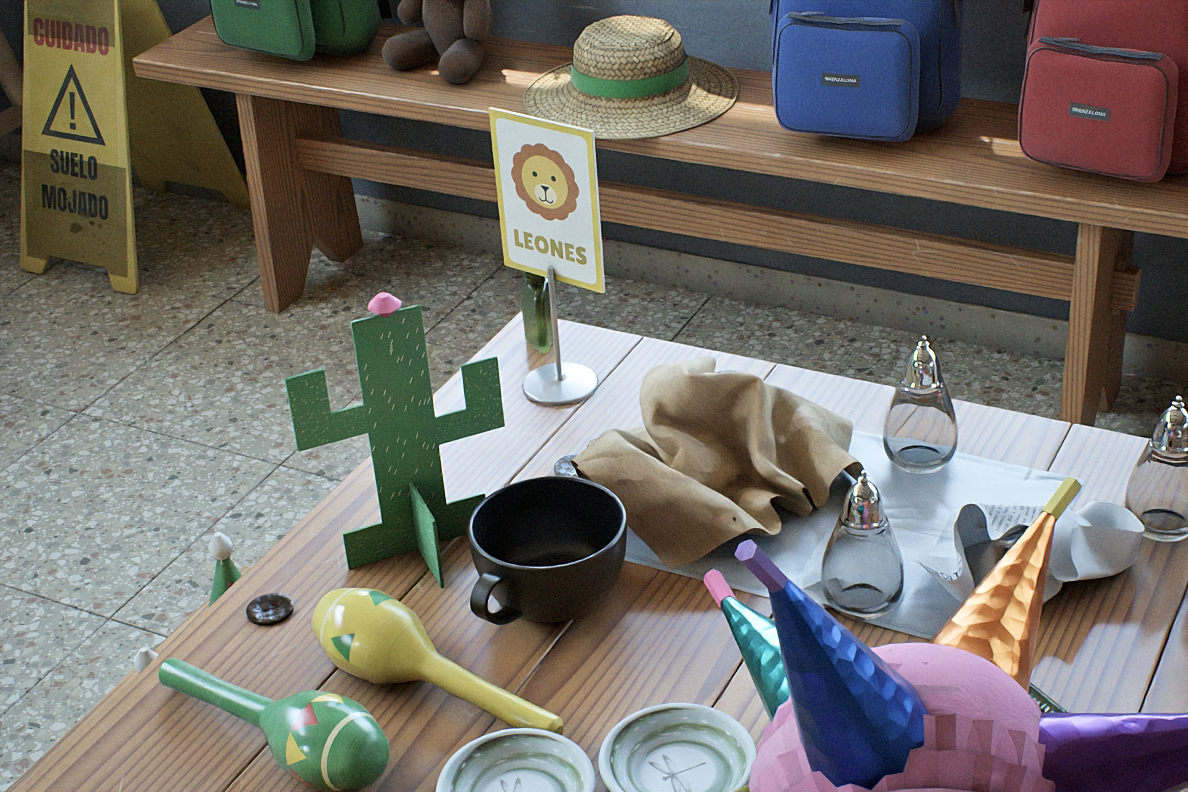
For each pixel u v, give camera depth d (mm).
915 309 2987
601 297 3183
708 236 2850
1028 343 2920
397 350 1261
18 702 2370
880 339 3000
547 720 1149
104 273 3384
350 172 3128
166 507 2724
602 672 1220
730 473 1366
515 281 3253
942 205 2874
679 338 3047
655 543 1317
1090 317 2494
